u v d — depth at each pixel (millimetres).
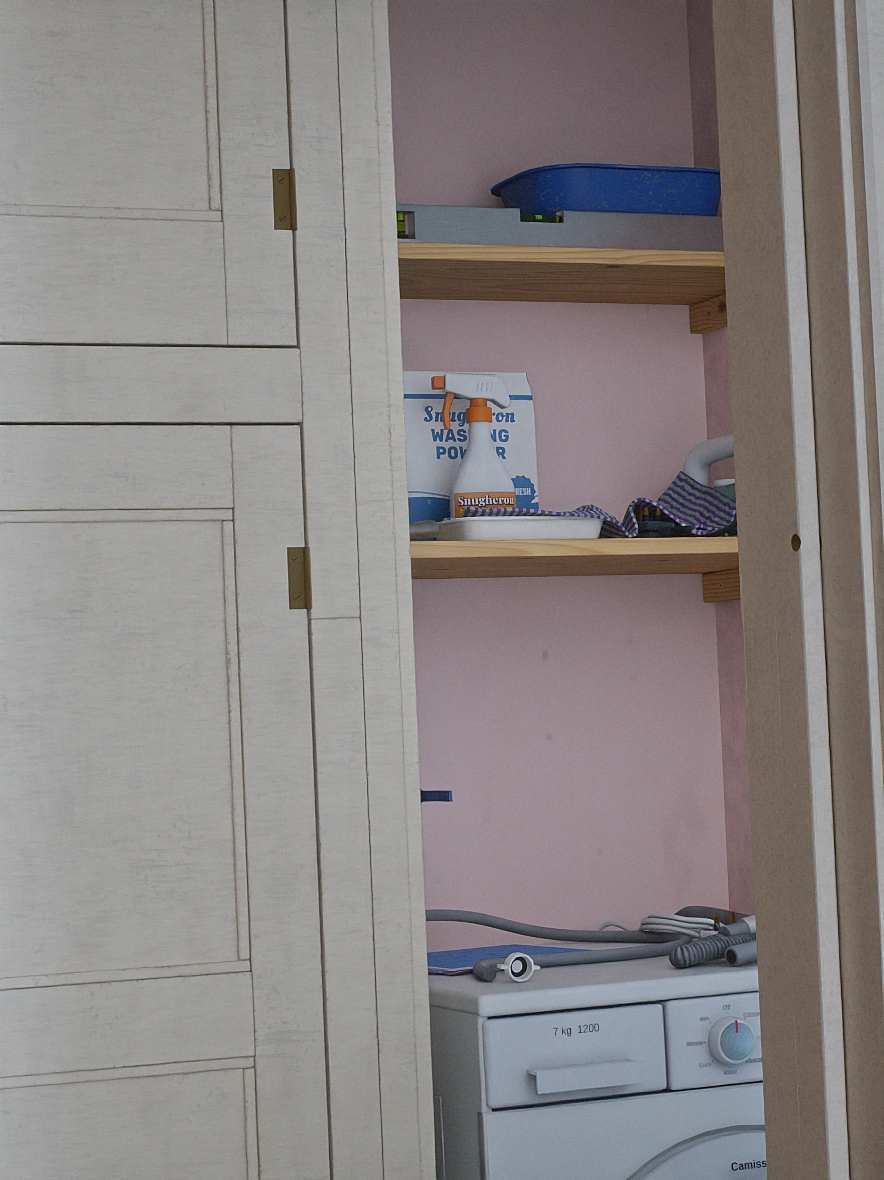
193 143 2929
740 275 1516
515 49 3849
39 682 2833
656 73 3930
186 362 2902
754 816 1515
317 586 2941
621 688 3852
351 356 2971
